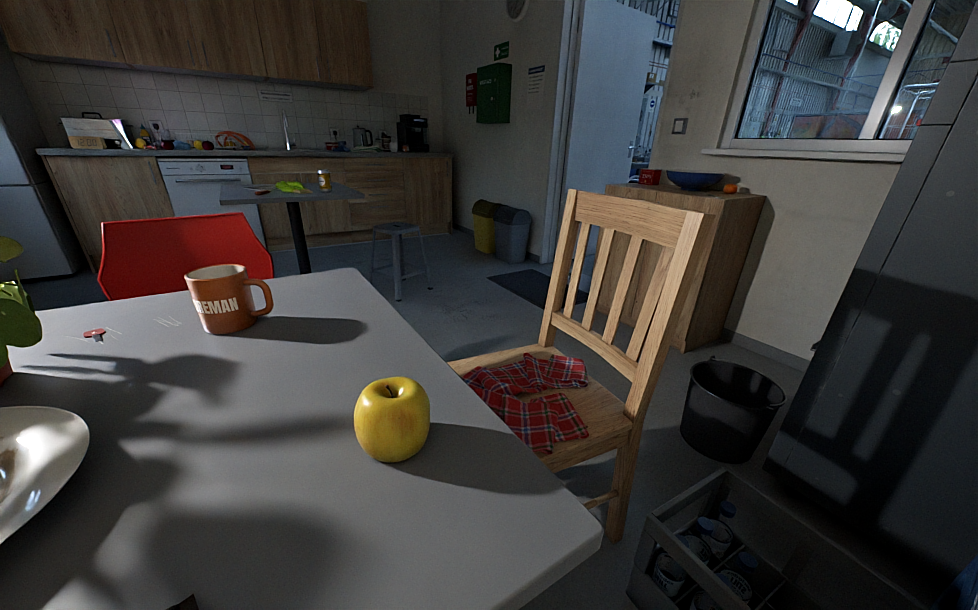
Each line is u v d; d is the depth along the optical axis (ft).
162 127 10.626
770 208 6.156
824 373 3.410
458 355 6.434
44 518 0.985
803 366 6.214
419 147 13.046
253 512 1.016
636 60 10.599
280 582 0.858
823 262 5.722
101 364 1.644
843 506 3.498
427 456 1.213
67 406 1.387
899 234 2.839
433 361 1.737
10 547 0.914
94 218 9.277
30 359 1.665
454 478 1.136
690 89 6.819
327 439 1.270
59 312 2.103
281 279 2.684
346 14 11.104
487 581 0.872
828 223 5.578
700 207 5.831
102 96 9.838
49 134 9.613
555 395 2.934
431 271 10.546
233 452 1.207
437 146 15.111
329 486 1.099
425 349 1.835
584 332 3.283
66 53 8.613
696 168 7.015
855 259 5.408
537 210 11.093
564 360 3.519
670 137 7.308
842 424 3.376
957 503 2.870
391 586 0.857
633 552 3.387
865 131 5.138
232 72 10.239
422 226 14.245
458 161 14.414
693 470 4.268
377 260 11.371
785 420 3.763
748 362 6.474
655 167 7.697
